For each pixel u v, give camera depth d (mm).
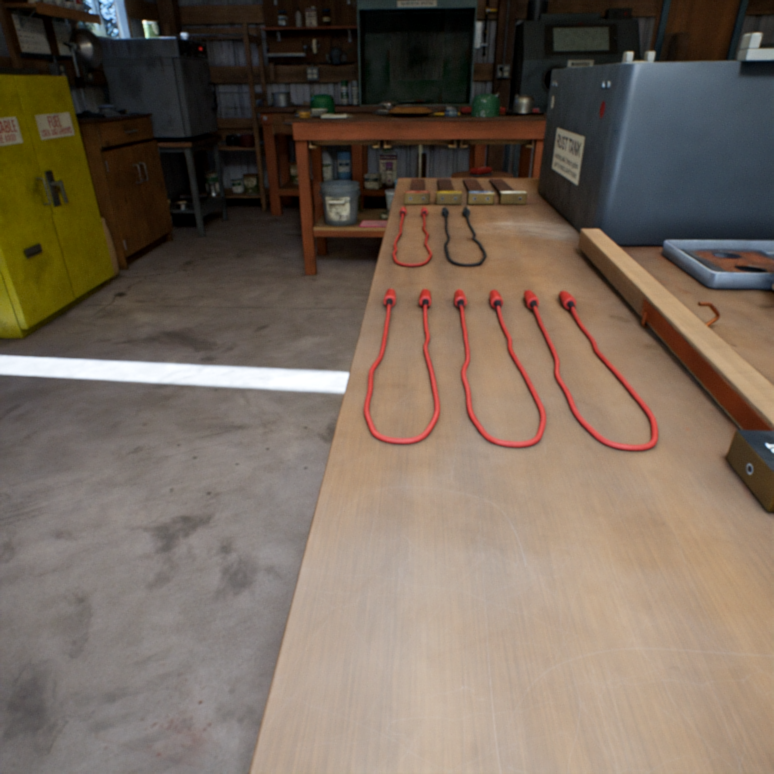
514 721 209
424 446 367
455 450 363
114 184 3480
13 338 2704
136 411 2087
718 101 706
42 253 2761
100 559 1436
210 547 1470
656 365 468
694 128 722
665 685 221
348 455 359
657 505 314
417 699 217
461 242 833
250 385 2258
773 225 772
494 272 701
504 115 3197
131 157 3677
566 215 949
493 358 483
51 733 1051
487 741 203
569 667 228
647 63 691
